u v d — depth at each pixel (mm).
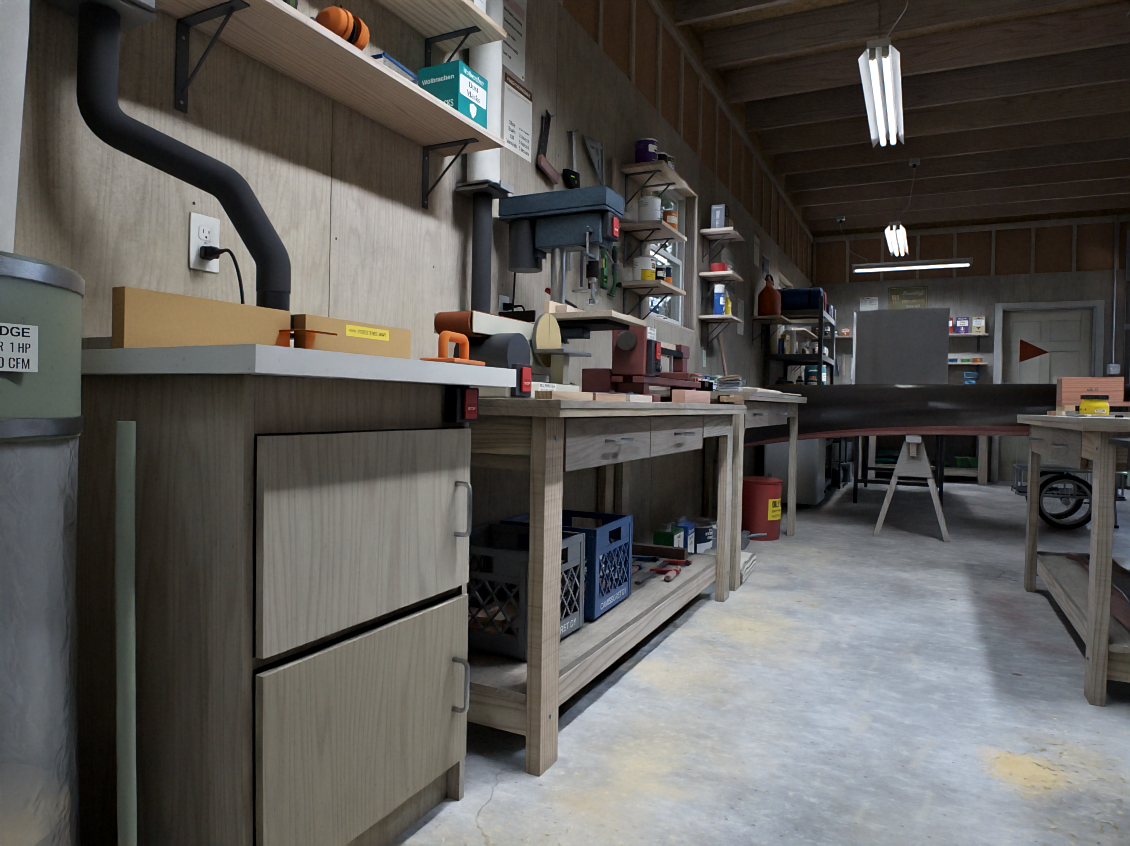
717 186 5114
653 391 3407
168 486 1079
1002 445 8619
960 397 4590
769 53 4549
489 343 1822
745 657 2409
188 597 1061
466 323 1759
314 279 1777
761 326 6575
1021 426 4373
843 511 5873
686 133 4500
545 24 2797
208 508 1040
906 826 1433
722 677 2228
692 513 4751
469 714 1721
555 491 1644
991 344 8526
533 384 1830
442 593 1452
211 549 1037
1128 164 6647
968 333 8440
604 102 3319
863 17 4300
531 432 1612
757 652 2460
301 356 991
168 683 1084
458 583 1452
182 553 1066
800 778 1620
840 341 9284
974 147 6160
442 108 1859
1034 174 6988
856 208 8286
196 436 1050
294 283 1721
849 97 5474
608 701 2033
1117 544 4562
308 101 1742
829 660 2390
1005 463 8606
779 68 5113
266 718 1028
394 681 1281
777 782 1602
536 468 1607
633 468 3764
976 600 3169
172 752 1083
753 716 1947
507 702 1674
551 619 1642
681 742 1790
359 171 1907
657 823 1437
